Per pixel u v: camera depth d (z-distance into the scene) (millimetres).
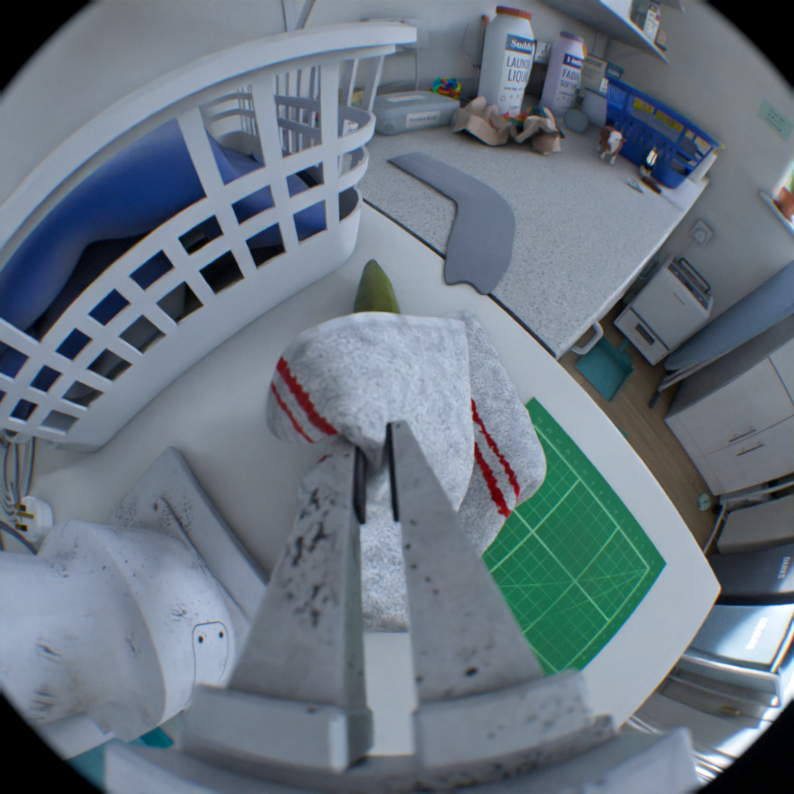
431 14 306
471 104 380
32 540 126
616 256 278
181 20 117
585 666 129
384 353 112
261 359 223
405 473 77
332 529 62
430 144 375
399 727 118
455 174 325
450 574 50
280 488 186
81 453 188
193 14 119
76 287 125
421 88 491
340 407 90
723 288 812
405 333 134
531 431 184
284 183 142
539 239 280
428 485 72
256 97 84
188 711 99
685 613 131
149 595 88
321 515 65
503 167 348
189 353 202
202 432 200
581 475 184
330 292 248
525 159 367
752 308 576
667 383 1119
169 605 96
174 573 117
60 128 121
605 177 372
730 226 620
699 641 443
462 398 150
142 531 134
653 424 1121
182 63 195
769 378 526
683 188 435
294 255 202
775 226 402
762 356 544
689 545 156
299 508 131
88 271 131
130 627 72
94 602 66
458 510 163
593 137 480
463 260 258
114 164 83
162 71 184
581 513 174
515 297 246
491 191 311
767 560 395
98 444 179
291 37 58
